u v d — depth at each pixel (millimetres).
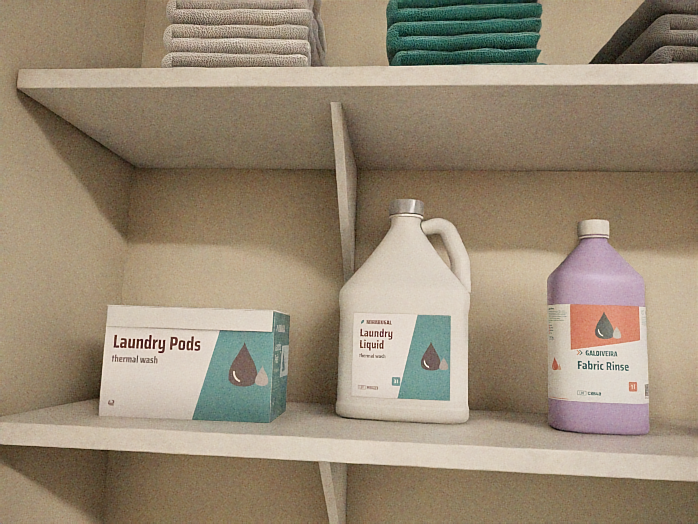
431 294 689
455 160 830
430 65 625
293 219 894
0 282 626
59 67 725
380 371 686
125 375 649
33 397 687
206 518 845
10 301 643
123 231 902
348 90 609
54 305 725
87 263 800
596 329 647
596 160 809
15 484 658
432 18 637
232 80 610
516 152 787
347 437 560
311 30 678
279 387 693
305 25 657
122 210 897
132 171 928
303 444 554
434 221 741
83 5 776
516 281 851
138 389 646
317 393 855
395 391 680
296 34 648
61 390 745
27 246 670
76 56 762
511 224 863
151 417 642
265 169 908
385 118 682
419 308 689
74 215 765
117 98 651
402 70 595
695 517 788
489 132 716
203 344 649
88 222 800
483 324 847
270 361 643
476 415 766
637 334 649
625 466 526
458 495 818
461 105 637
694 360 815
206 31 652
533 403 826
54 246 723
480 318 849
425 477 826
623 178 858
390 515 823
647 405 646
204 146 807
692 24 602
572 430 640
